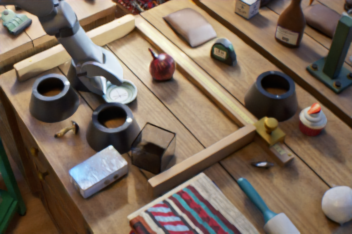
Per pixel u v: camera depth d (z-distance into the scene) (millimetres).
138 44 1388
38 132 1228
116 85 1185
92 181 1034
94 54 1139
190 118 1159
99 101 1261
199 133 1121
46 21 1086
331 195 875
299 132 1057
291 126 1075
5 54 1429
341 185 937
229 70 1243
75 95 1260
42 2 1034
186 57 1280
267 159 1028
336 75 1146
